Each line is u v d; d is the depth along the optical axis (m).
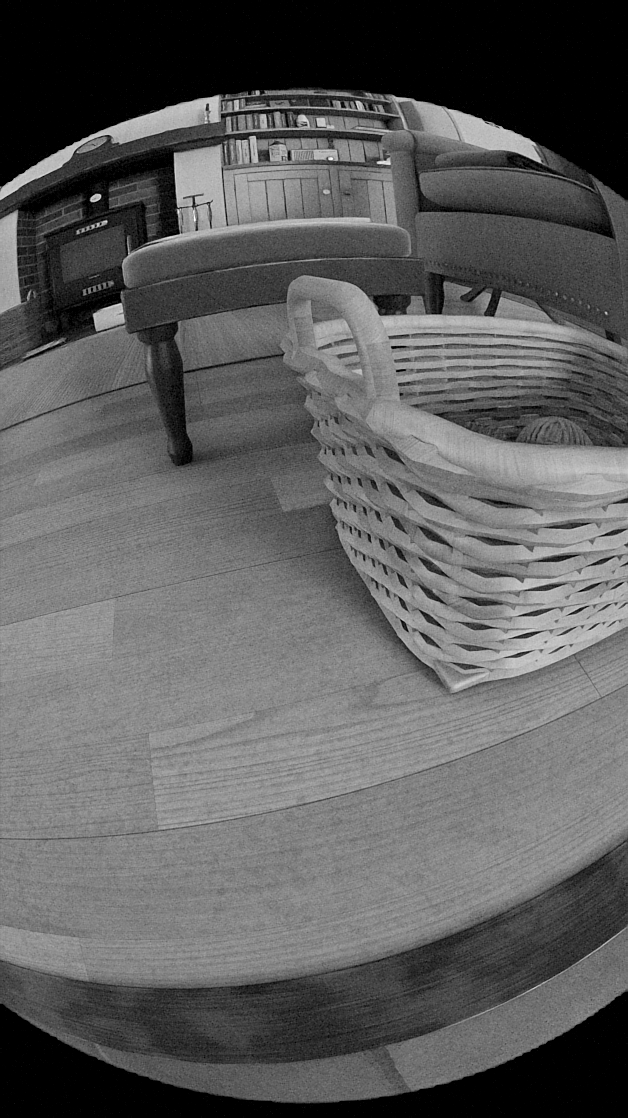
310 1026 0.138
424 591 0.253
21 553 0.429
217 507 0.449
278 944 0.180
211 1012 0.144
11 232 1.266
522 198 0.395
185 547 0.407
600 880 0.173
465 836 0.214
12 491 0.541
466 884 0.194
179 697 0.294
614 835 0.193
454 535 0.202
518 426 0.426
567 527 0.185
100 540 0.428
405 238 0.392
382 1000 0.148
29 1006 0.112
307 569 0.374
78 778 0.251
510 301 1.592
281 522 0.422
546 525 0.181
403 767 0.249
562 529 0.183
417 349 0.359
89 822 0.230
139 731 0.277
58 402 0.802
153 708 0.289
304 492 0.456
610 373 0.369
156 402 0.466
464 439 0.159
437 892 0.193
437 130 1.263
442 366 0.372
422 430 0.171
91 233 1.492
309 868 0.211
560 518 0.177
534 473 0.152
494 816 0.220
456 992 0.144
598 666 0.281
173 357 0.432
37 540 0.443
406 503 0.221
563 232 0.386
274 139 1.522
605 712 0.255
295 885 0.204
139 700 0.294
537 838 0.205
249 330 1.041
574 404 0.414
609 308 0.397
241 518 0.432
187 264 0.359
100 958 0.165
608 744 0.238
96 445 0.603
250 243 0.361
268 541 0.404
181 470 0.512
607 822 0.201
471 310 1.273
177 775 0.254
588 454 0.151
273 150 1.473
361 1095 0.082
